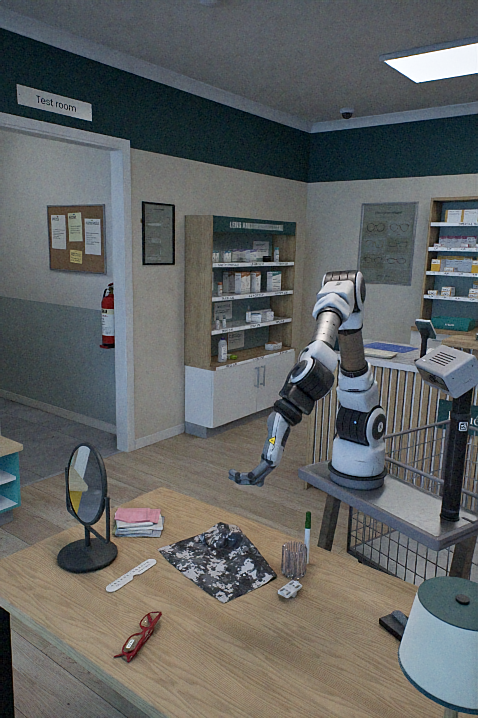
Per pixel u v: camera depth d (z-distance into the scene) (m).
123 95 3.711
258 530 1.601
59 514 3.230
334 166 5.439
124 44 3.426
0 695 1.411
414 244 5.075
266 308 5.306
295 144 5.370
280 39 3.266
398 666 1.104
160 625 1.199
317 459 3.549
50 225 4.678
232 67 3.800
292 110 4.955
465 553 1.453
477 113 4.616
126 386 4.084
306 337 5.912
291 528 3.139
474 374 1.315
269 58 3.599
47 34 3.202
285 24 3.046
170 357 4.419
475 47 3.249
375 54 3.483
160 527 1.584
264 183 5.069
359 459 1.611
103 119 3.613
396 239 5.170
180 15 2.967
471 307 4.847
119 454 4.150
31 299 5.025
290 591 1.299
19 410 5.148
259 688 1.039
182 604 1.269
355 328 1.456
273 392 5.112
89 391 4.712
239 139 4.705
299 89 4.288
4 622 1.388
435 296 4.775
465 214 4.596
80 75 3.440
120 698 1.958
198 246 4.276
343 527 3.164
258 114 4.836
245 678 1.062
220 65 3.765
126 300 3.962
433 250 4.730
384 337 5.384
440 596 0.772
